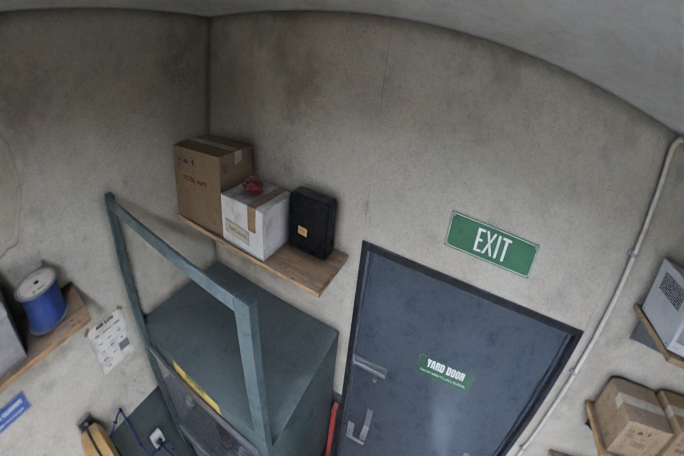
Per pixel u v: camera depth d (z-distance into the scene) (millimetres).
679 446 578
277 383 1080
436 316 1181
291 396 1048
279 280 1453
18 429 495
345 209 1152
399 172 1011
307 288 994
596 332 848
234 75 1159
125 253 936
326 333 1359
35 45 436
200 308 1294
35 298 499
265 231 1025
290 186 1227
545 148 775
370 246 1154
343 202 1145
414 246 1081
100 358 903
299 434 1138
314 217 1076
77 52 585
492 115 818
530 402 1105
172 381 1367
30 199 537
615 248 750
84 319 647
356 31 899
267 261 1069
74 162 683
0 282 452
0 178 420
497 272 975
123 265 934
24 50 406
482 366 1167
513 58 732
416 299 1194
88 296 825
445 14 640
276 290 1490
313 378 1152
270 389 1050
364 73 941
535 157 798
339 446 1836
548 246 864
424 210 1019
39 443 580
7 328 392
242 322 610
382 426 1577
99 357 897
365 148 1033
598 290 818
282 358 1187
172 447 1417
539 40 539
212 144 1138
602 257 781
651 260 689
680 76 263
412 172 992
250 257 1073
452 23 704
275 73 1075
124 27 729
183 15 966
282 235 1156
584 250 807
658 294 645
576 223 796
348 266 1239
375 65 916
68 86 590
